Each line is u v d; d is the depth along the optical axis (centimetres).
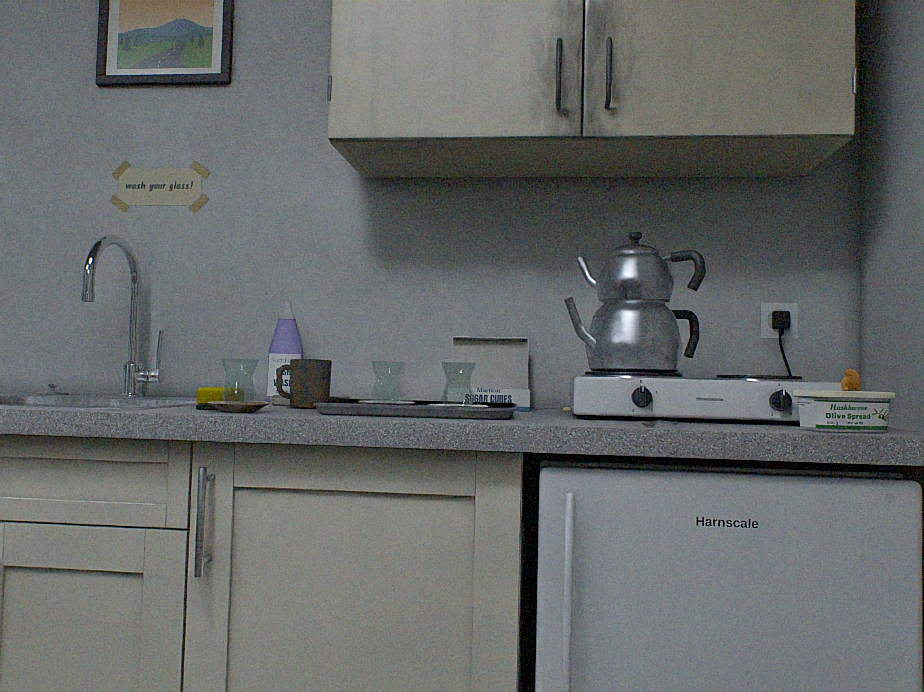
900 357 152.4
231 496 125.8
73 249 193.1
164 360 189.2
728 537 115.7
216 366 187.7
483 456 121.8
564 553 118.1
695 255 143.0
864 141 172.1
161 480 128.0
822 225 174.6
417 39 155.2
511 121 152.4
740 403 134.2
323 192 187.1
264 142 189.3
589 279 155.4
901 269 152.7
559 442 116.8
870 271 167.5
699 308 176.5
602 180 180.2
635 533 117.2
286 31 190.1
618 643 116.7
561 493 118.6
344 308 185.1
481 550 121.2
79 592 128.5
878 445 112.0
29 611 129.2
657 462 126.7
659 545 116.7
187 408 142.0
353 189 186.3
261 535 125.8
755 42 148.2
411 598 122.7
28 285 193.9
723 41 148.9
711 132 148.2
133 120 193.1
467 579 122.0
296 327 179.7
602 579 117.4
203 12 191.9
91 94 194.6
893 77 158.0
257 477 125.5
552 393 179.0
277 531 125.5
